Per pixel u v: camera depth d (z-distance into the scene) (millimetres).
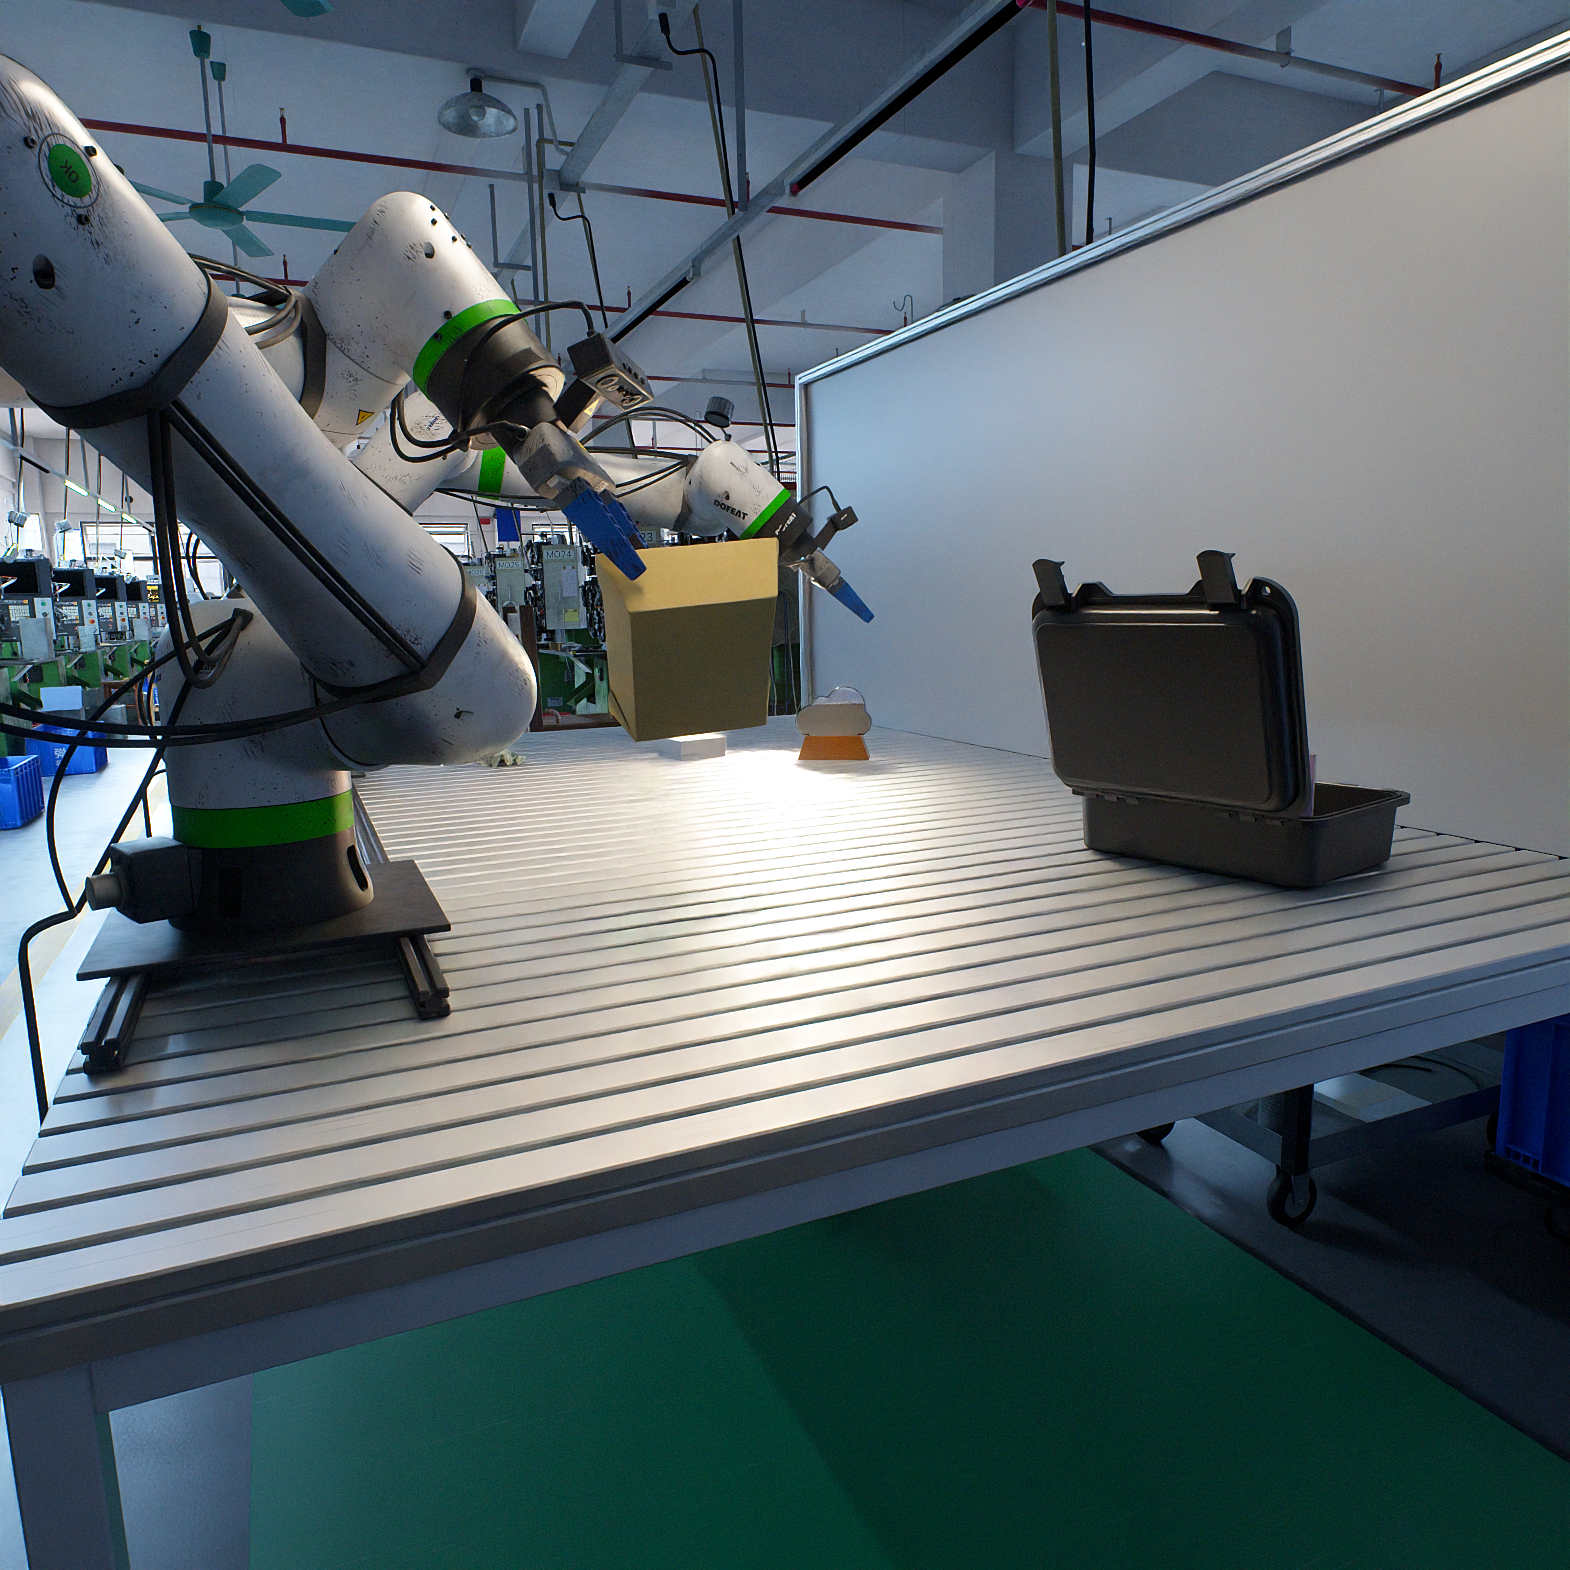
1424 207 1173
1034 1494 1082
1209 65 5812
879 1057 657
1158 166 7359
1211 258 1438
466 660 759
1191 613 954
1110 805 1137
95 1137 577
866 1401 1214
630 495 1763
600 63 5869
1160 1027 692
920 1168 620
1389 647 1254
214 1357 477
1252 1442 1142
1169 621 969
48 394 531
